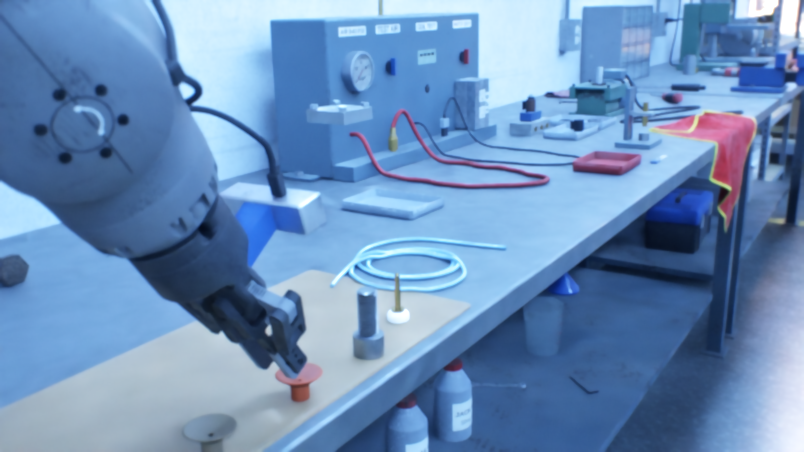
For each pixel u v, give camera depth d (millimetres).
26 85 344
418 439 1630
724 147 1791
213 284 515
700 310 2545
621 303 2617
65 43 348
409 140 1684
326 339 765
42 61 344
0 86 340
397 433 1623
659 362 2186
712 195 3347
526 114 1933
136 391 669
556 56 2836
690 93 2700
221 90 1485
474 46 1872
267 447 584
